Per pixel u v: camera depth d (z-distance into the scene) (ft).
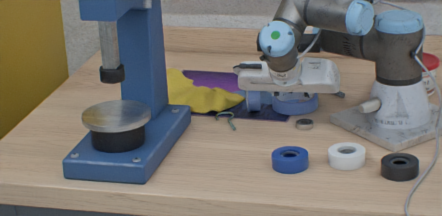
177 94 7.814
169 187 6.530
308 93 7.322
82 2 6.397
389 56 6.888
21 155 7.068
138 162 6.561
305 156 6.621
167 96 7.345
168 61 8.543
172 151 6.999
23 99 8.363
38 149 7.140
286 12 6.677
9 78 8.121
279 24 6.601
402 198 6.242
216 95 7.533
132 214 6.750
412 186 6.372
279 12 6.706
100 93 7.995
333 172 6.596
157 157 6.755
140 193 6.484
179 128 7.147
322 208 6.200
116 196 6.533
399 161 6.569
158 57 7.127
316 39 6.820
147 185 6.570
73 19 8.949
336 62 8.322
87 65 8.559
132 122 6.617
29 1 8.372
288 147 6.753
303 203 6.251
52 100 7.920
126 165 6.553
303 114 7.435
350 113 7.264
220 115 7.489
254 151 6.932
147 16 6.922
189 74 8.247
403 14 6.939
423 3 8.133
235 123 7.357
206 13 8.620
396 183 6.418
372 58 7.011
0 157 7.057
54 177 6.741
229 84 8.013
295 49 6.703
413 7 8.164
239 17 8.560
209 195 6.406
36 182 6.690
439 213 6.056
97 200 6.580
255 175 6.616
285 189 6.424
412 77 6.936
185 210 6.444
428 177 6.467
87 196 6.588
